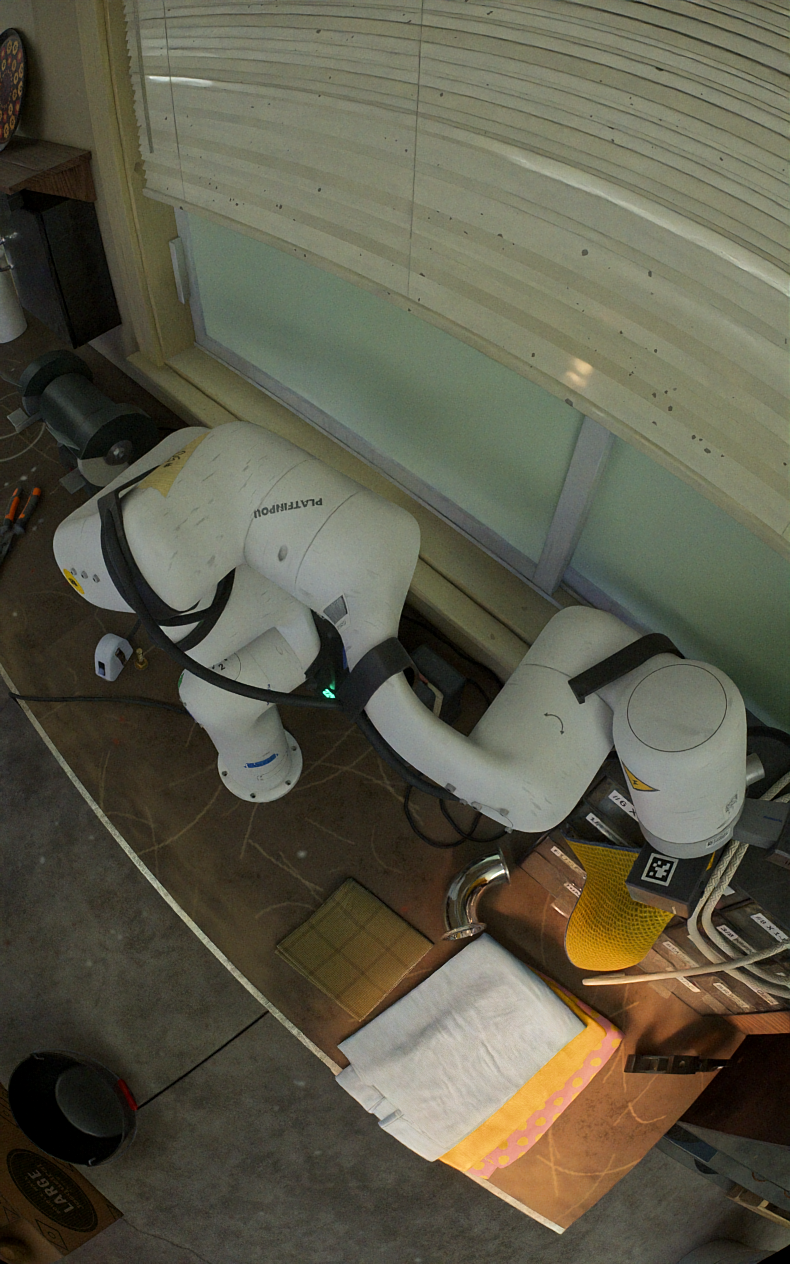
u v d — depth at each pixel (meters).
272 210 0.785
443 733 0.361
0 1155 0.998
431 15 0.431
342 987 0.831
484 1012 0.785
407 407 0.968
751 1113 0.607
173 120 0.776
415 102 0.524
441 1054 0.754
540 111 0.448
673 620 0.876
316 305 0.960
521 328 0.650
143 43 0.684
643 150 0.412
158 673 1.092
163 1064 1.455
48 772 1.902
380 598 0.389
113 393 1.471
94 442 1.109
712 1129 0.650
